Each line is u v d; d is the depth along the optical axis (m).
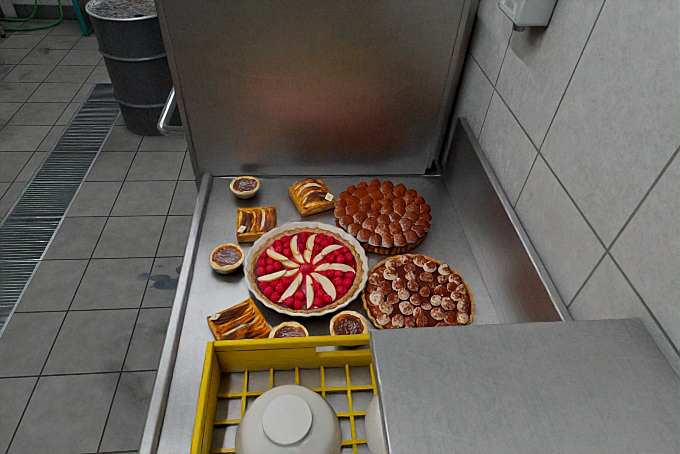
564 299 0.746
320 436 0.693
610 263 0.633
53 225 2.264
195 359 0.848
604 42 0.637
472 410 0.479
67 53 3.674
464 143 1.127
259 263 0.981
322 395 0.799
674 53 0.519
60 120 2.952
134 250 2.168
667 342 0.537
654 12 0.547
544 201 0.801
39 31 3.958
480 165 1.031
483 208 1.019
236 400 0.796
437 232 1.138
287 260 1.004
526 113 0.858
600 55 0.646
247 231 1.065
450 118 1.285
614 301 0.627
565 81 0.731
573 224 0.717
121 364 1.740
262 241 1.031
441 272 1.009
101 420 1.584
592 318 0.675
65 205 2.382
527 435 0.463
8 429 1.545
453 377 0.506
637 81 0.577
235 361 0.804
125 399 1.642
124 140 2.828
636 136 0.580
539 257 0.821
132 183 2.529
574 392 0.501
